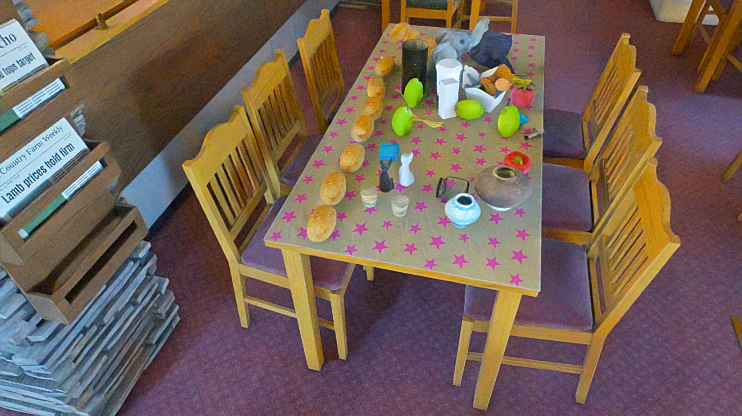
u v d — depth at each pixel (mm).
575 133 2260
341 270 1688
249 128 1787
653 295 2140
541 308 1552
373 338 2003
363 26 4305
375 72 2062
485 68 2128
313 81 2247
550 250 1723
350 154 1584
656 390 1827
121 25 2007
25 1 2780
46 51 1273
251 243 1788
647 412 1768
